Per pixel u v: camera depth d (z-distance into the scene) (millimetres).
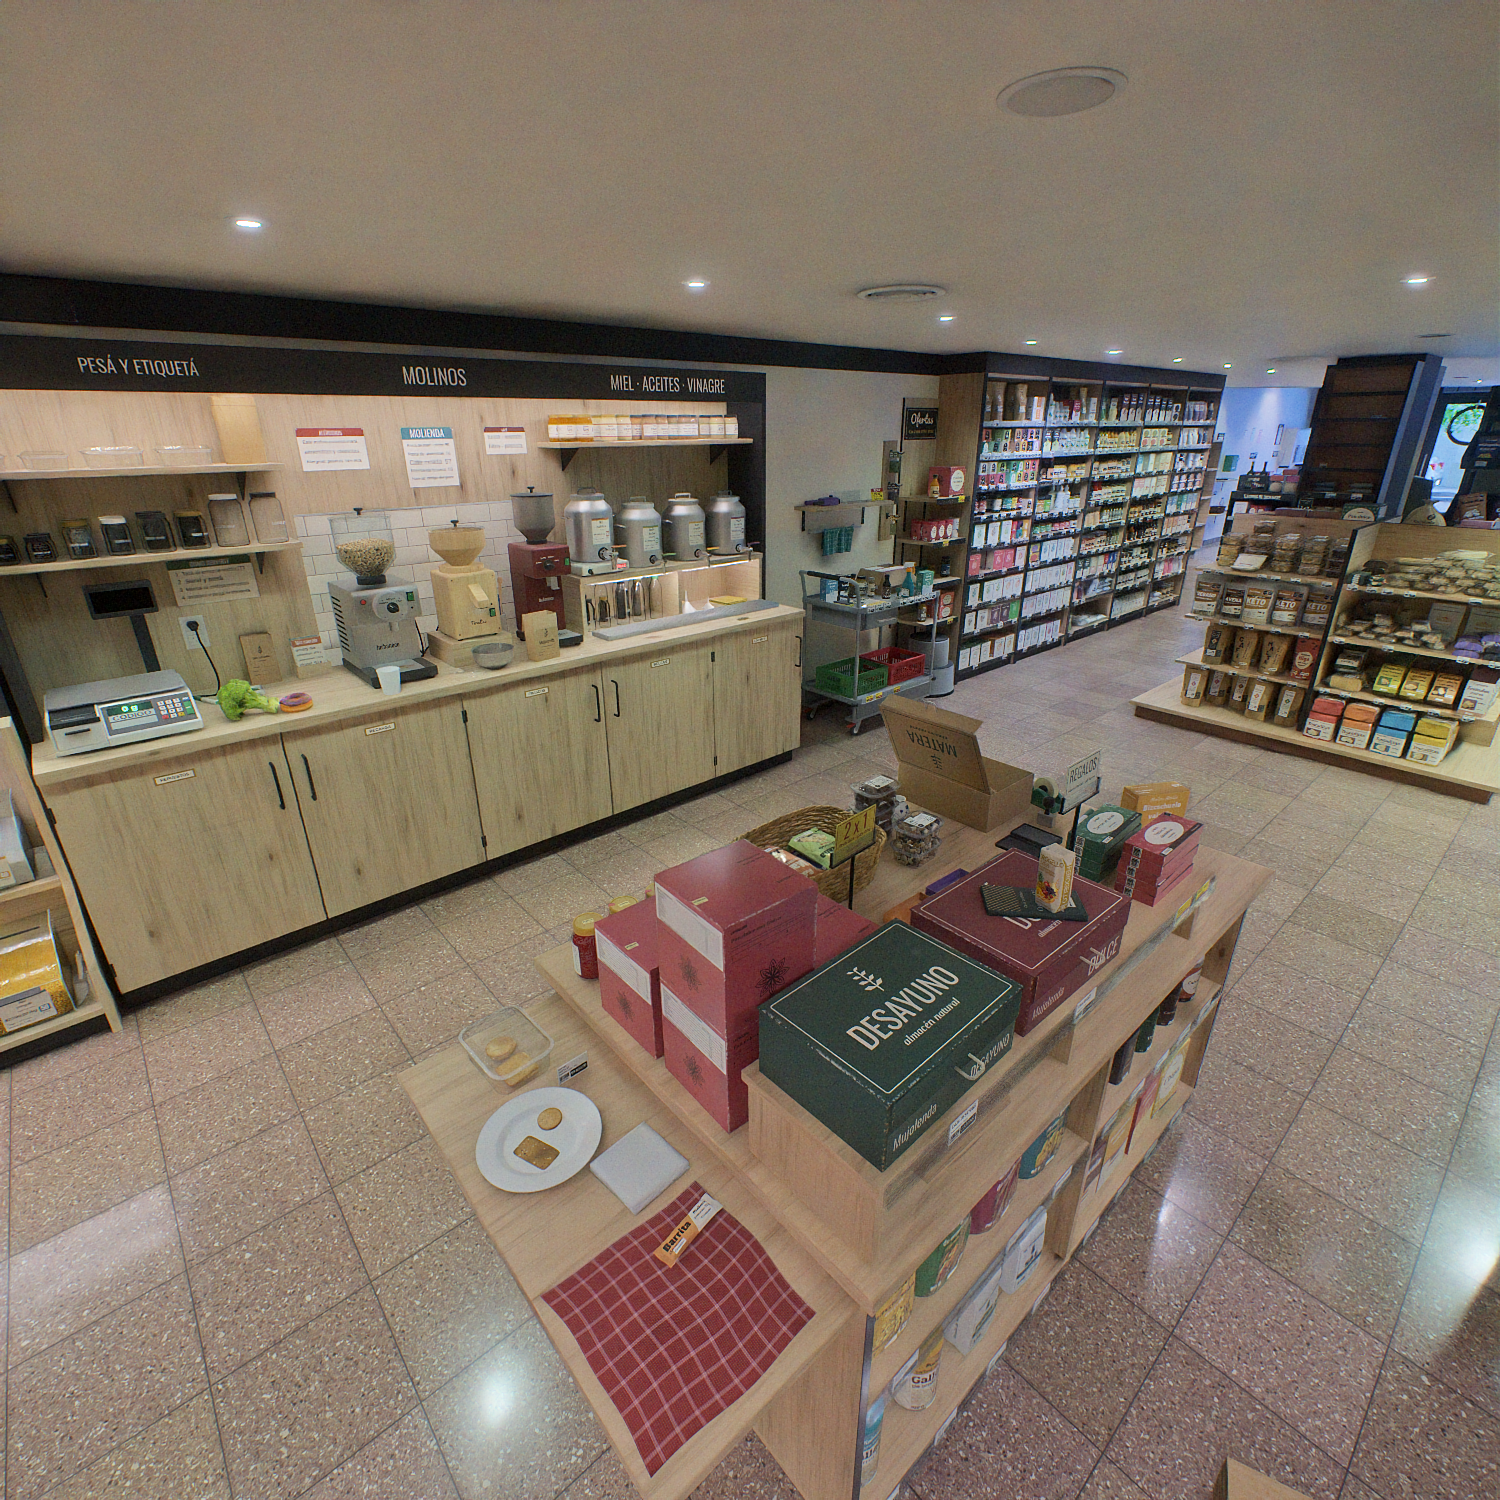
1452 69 1051
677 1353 967
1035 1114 1204
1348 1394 1534
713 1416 904
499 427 3355
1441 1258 1782
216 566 2824
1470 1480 1406
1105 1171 1826
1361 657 4456
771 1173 1112
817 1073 979
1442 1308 1681
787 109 1169
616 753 3562
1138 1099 1856
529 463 3493
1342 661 4391
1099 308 3180
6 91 1081
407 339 3037
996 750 4606
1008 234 1942
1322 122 1234
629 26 924
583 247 2043
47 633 2571
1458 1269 1759
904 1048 968
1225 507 11917
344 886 2895
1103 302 3026
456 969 2772
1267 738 4580
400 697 2816
